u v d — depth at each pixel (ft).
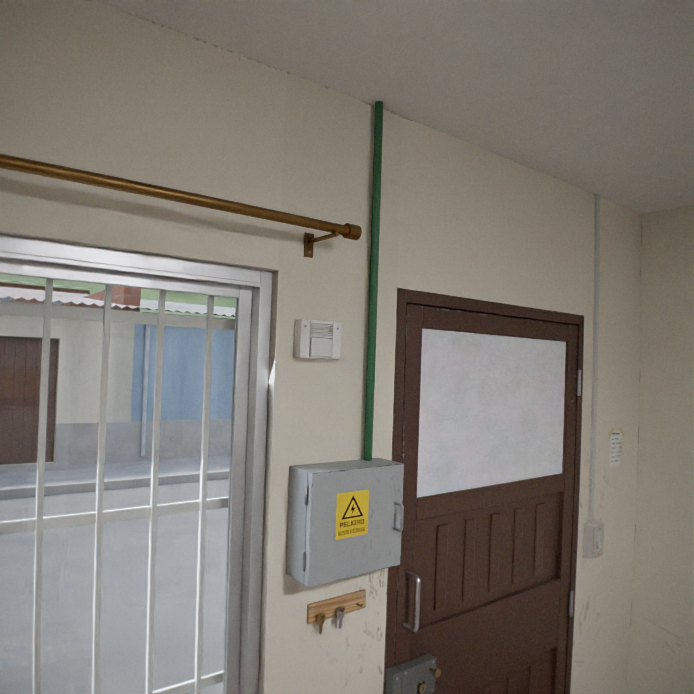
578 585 6.497
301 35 3.648
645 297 7.370
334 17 3.439
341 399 4.422
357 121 4.527
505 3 3.228
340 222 4.421
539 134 5.071
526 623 5.899
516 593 5.821
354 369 4.500
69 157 3.235
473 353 5.422
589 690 6.685
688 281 6.943
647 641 7.096
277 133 4.080
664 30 3.387
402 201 4.819
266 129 4.025
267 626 4.015
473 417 5.420
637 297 7.362
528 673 6.016
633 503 7.299
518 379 5.850
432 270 5.034
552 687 6.269
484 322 5.474
